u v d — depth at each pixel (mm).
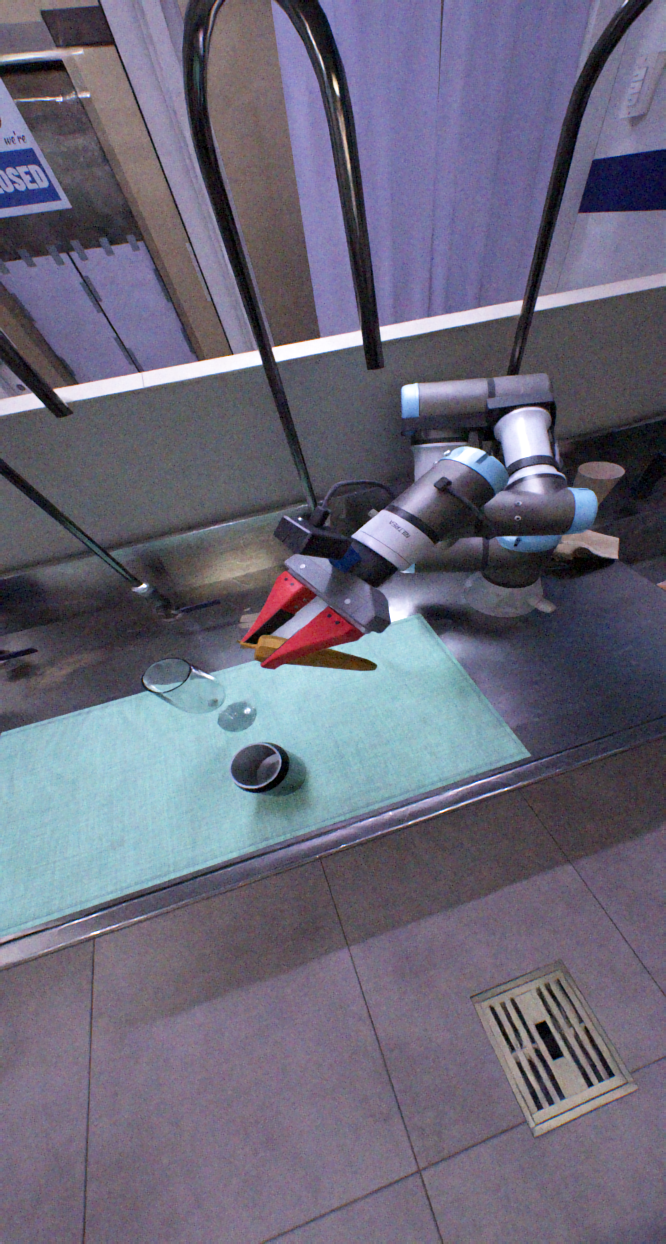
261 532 728
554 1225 661
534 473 406
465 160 1229
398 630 667
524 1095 757
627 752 1172
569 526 397
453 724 542
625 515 824
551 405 469
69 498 585
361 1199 698
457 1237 663
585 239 1452
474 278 1466
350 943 937
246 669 643
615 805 1079
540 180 1315
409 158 1174
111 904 439
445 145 1154
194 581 788
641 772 1130
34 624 757
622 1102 740
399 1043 819
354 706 577
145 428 532
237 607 748
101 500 604
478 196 1278
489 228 1394
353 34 971
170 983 920
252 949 947
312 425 602
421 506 320
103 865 466
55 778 547
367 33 954
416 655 628
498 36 1014
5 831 504
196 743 562
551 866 1000
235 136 2139
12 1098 821
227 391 523
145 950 967
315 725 562
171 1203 714
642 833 1029
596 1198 675
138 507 633
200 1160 744
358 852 1064
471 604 686
